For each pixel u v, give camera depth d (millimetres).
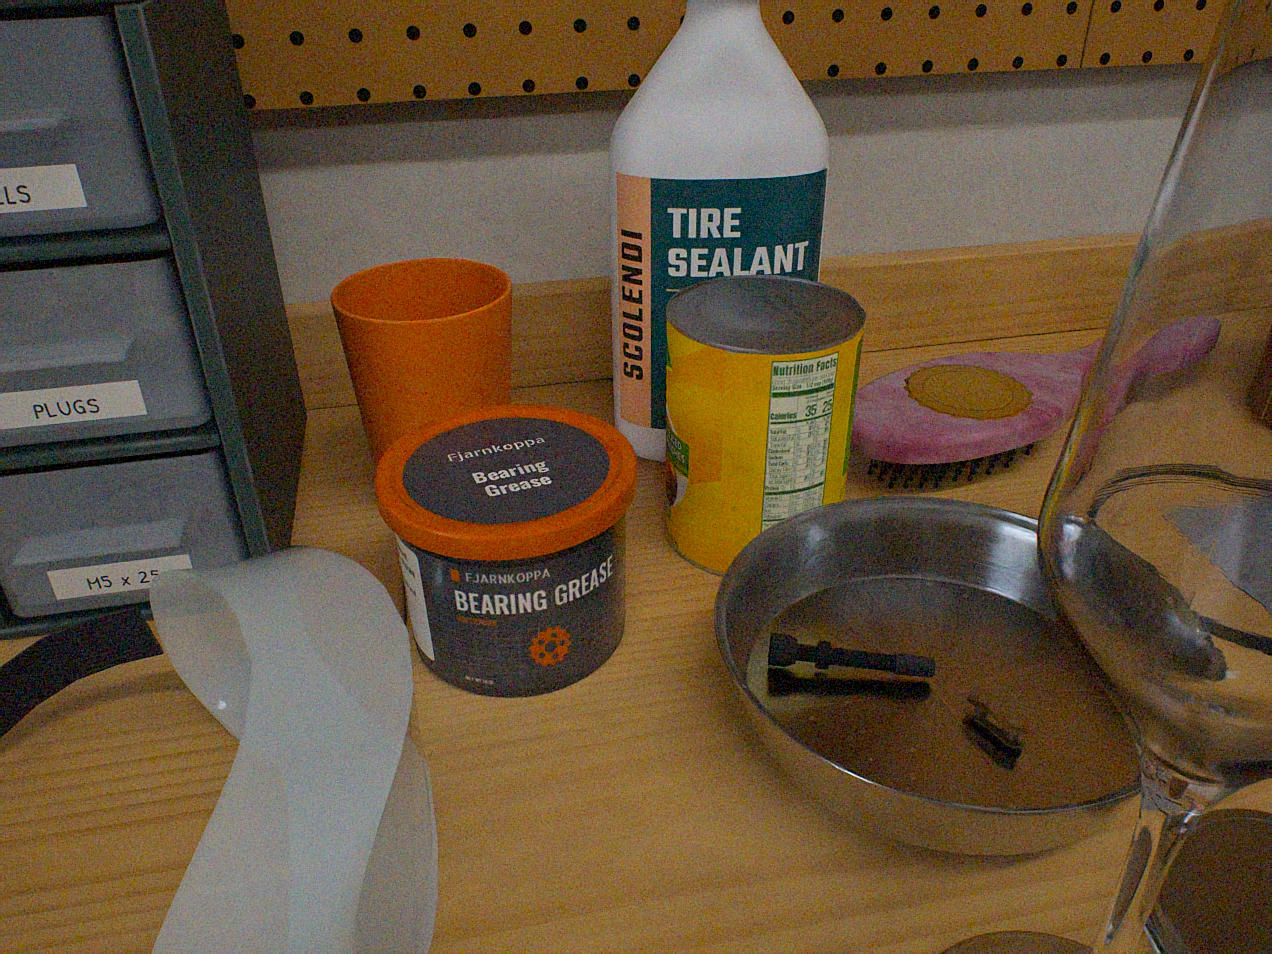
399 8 446
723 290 407
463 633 338
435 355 393
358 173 501
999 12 503
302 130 485
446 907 281
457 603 331
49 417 339
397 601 399
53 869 292
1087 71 554
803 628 364
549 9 459
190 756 330
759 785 317
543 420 376
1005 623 365
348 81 457
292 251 514
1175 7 521
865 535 383
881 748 314
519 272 545
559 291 535
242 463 363
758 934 273
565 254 545
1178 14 523
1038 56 519
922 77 536
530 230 534
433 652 353
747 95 403
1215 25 531
